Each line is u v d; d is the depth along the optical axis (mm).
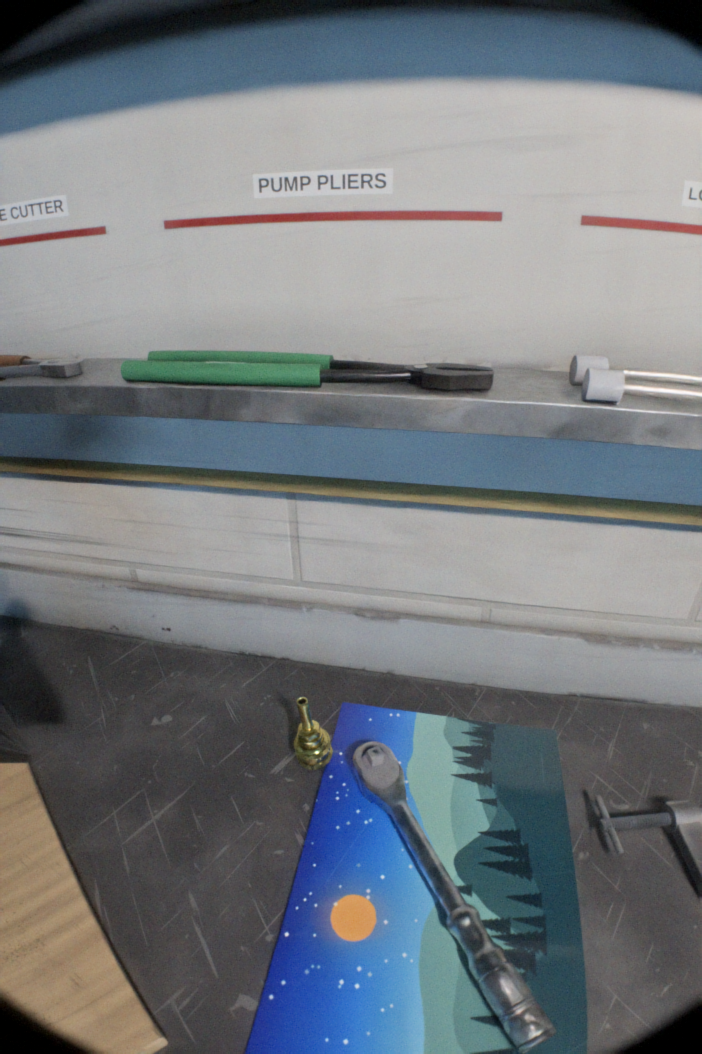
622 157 297
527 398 304
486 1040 273
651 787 434
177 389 303
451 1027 282
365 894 363
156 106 329
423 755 472
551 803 424
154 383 345
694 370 351
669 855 377
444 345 378
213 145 338
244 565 548
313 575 537
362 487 450
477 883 368
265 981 311
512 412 273
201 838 403
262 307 389
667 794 426
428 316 370
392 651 548
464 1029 281
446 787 442
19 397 326
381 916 348
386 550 505
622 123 287
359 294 372
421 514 478
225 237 368
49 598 615
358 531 500
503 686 543
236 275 381
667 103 275
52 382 360
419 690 545
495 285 352
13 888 339
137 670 571
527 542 472
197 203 359
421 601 527
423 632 528
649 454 387
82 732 493
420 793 437
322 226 353
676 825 381
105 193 365
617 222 316
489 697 535
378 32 287
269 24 293
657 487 399
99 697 535
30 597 622
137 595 580
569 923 337
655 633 493
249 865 384
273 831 410
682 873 363
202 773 457
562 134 298
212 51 306
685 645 483
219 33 300
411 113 308
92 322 420
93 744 481
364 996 301
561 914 343
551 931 333
